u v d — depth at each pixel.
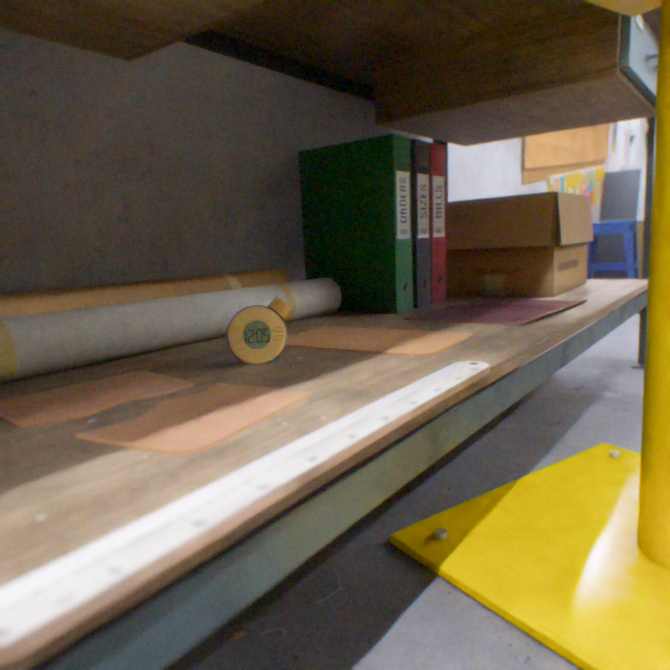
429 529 0.775
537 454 1.055
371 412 0.479
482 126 1.528
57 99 0.964
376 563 0.727
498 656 0.560
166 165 1.143
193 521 0.306
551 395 1.427
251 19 1.107
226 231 1.279
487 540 0.742
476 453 1.071
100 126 1.028
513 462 1.023
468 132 1.604
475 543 0.736
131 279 1.094
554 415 1.272
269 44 1.248
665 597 0.613
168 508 0.324
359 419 0.462
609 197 4.115
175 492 0.363
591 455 1.003
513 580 0.655
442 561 0.699
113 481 0.386
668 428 0.642
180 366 0.749
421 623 0.612
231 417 0.503
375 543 0.773
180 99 1.162
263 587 0.349
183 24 0.738
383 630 0.604
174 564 0.299
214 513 0.314
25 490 0.380
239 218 1.309
